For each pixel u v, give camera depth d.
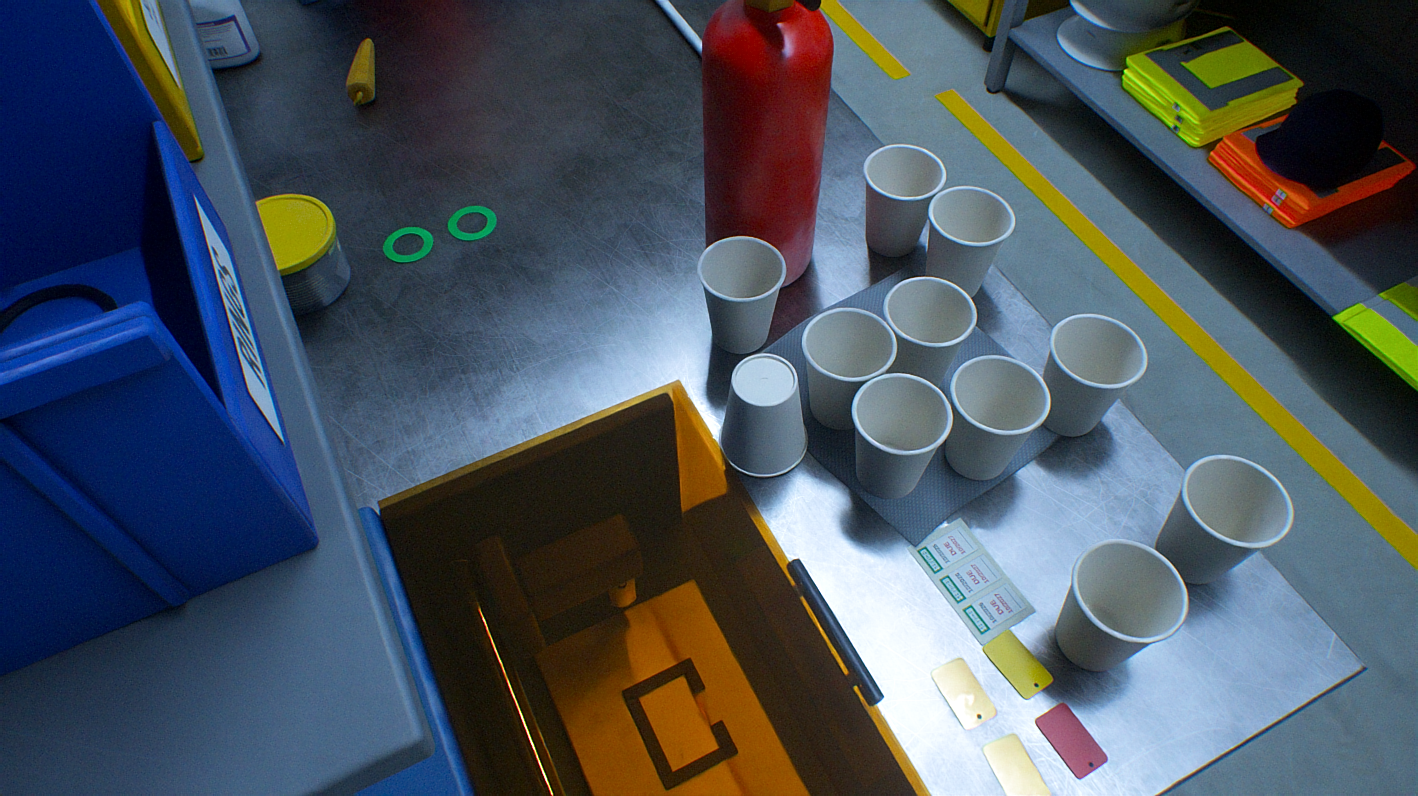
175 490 0.169
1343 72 2.222
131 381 0.148
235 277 0.232
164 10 0.313
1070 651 0.739
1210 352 1.999
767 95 0.778
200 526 0.179
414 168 1.086
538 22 1.246
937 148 2.375
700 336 0.941
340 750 0.177
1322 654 0.751
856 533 0.816
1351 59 2.250
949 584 0.787
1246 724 0.721
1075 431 0.859
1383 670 1.609
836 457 0.858
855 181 1.067
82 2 0.199
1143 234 2.199
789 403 0.790
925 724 0.723
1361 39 2.284
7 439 0.142
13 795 0.173
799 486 0.843
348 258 1.006
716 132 0.834
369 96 1.141
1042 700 0.733
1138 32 2.146
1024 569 0.795
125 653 0.188
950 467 0.852
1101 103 2.165
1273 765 1.522
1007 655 0.752
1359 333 1.762
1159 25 2.160
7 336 0.228
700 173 1.077
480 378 0.914
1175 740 0.715
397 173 1.081
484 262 1.001
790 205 0.882
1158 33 2.199
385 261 1.003
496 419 0.887
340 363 0.926
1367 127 1.865
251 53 1.194
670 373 0.916
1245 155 1.966
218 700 0.182
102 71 0.210
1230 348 2.006
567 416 0.888
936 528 0.818
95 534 0.164
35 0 0.195
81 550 0.169
